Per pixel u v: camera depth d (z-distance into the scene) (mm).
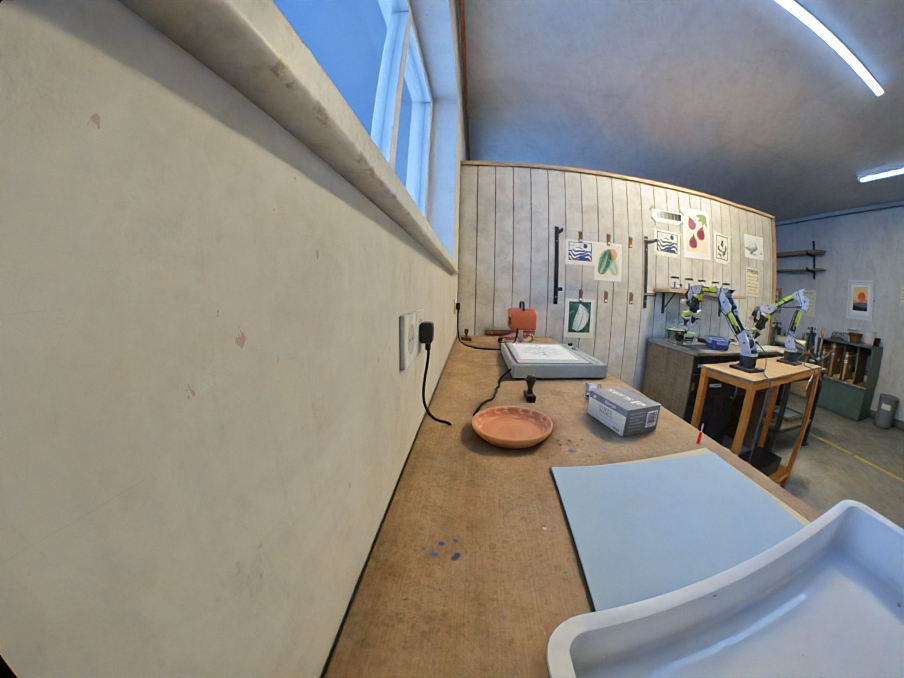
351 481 240
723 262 1841
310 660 109
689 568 192
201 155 76
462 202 1870
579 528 288
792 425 1442
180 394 78
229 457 100
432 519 320
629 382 1986
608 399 580
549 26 1042
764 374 943
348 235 235
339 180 205
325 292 201
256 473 118
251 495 110
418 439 533
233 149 92
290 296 157
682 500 302
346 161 181
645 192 1809
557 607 188
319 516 175
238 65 67
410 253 486
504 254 1905
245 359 118
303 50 86
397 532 292
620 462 434
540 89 1652
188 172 72
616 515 301
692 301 1491
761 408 1448
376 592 204
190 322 84
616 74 1337
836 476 939
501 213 1872
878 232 1247
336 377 222
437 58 1012
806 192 1855
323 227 190
